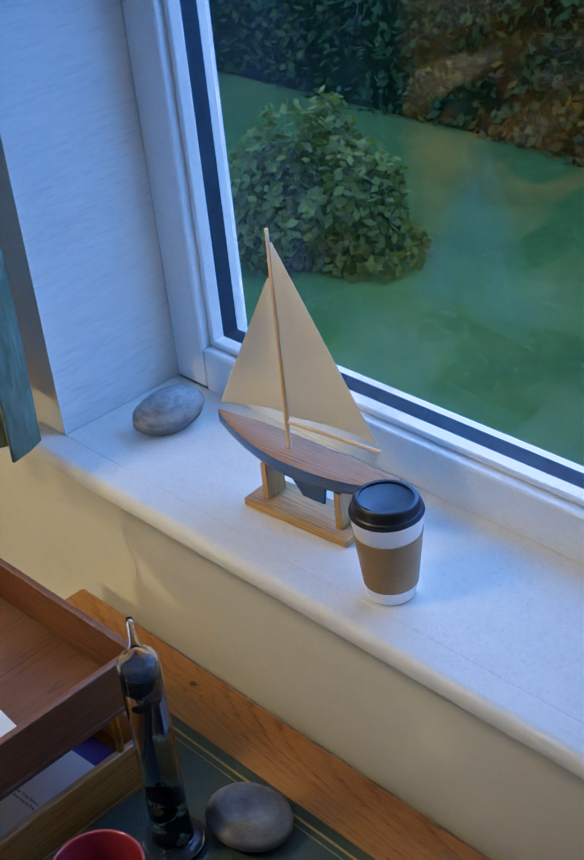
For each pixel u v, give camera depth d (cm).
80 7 129.7
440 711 118.3
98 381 148.0
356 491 114.9
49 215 135.5
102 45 133.0
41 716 115.9
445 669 110.8
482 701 107.6
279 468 127.0
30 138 130.7
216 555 127.7
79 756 132.3
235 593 135.6
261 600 132.4
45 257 137.0
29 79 128.4
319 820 124.4
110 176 139.4
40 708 124.3
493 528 126.5
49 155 133.0
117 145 138.6
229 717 136.8
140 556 147.4
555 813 112.7
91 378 147.1
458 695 109.1
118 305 146.2
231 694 139.7
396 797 126.3
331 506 130.0
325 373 121.3
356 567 123.2
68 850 112.4
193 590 141.9
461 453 128.1
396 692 122.1
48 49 128.7
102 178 138.7
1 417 135.0
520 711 106.1
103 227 141.0
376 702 125.4
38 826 120.4
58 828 122.5
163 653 145.9
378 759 129.9
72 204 137.1
